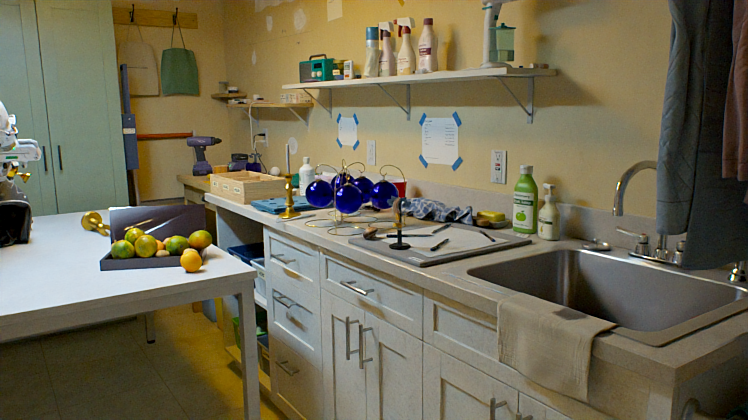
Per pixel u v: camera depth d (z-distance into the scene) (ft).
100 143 10.969
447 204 7.385
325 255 6.195
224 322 9.550
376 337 5.520
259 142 12.316
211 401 8.644
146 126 12.698
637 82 5.159
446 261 4.994
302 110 10.529
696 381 3.218
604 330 3.408
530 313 3.753
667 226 3.263
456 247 5.314
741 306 3.801
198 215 6.964
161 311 12.468
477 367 4.373
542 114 6.065
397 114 8.160
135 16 12.204
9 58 9.982
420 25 7.537
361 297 5.670
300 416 7.206
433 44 6.903
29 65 10.137
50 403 8.643
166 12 12.534
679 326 3.478
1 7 9.818
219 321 11.339
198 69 13.147
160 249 6.648
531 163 6.259
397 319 5.193
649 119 5.104
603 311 5.152
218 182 8.710
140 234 6.575
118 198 11.261
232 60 13.078
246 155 12.082
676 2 3.017
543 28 5.936
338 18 9.173
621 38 5.240
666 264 4.720
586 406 3.576
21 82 10.129
